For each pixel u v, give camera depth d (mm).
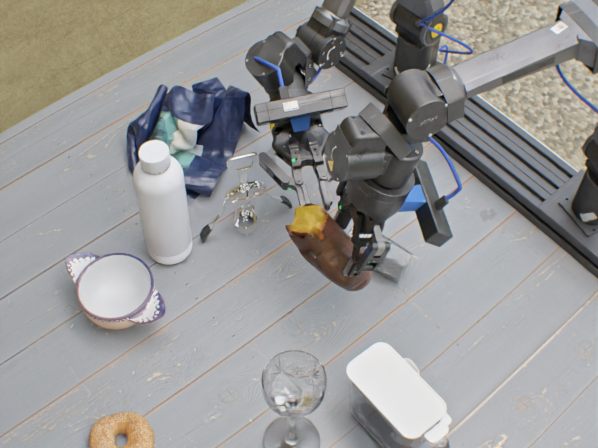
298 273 1220
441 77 864
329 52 1163
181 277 1213
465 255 1241
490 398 1092
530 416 1073
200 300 1189
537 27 2750
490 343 1146
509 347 1141
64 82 2063
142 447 1020
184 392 1097
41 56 1951
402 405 974
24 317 1166
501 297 1194
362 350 1140
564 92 2544
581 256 1221
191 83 1473
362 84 1461
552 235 1252
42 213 1286
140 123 1320
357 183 966
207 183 1289
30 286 1200
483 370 1119
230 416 1076
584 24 875
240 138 1389
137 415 1052
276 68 1079
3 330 1151
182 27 2253
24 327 1155
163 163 1068
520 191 1269
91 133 1395
